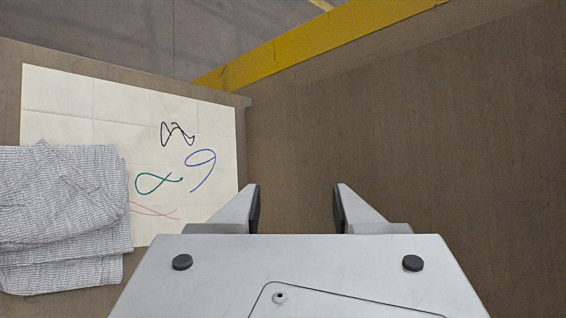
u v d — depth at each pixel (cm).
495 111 34.7
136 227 45.0
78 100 41.7
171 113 50.6
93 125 42.6
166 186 48.7
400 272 9.9
